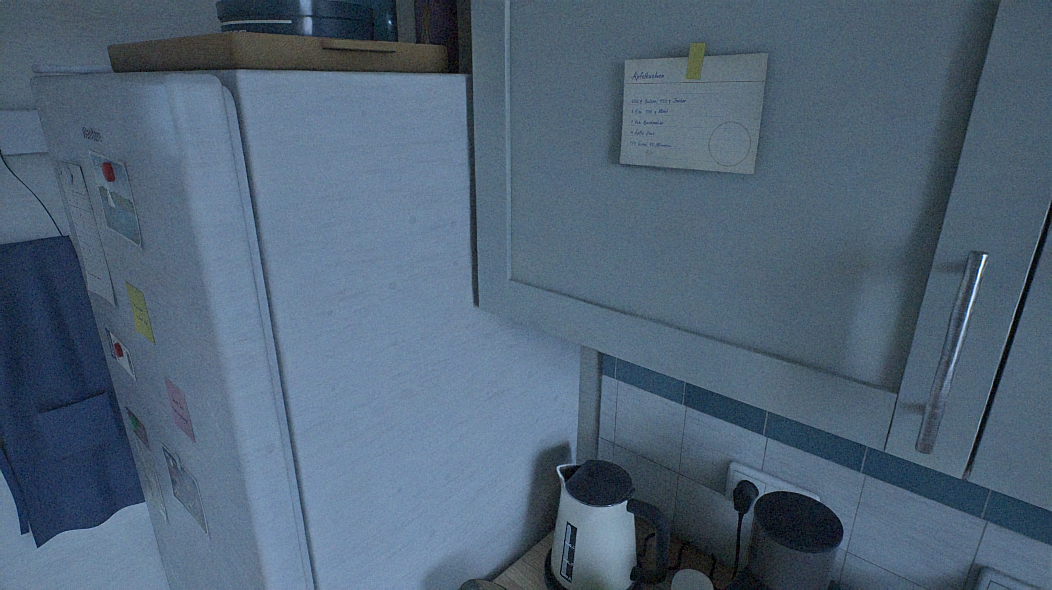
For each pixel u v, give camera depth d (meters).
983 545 0.806
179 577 1.131
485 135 0.766
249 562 0.758
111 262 0.837
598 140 0.661
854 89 0.482
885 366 0.521
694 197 0.601
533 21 0.678
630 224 0.662
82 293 1.384
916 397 0.504
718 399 1.025
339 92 0.647
